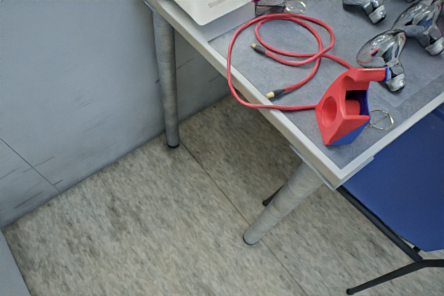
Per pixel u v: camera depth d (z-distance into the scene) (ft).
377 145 1.558
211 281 3.579
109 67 2.847
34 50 2.265
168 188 4.100
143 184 4.128
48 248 3.758
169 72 2.927
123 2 2.400
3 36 2.056
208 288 3.545
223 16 1.995
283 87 1.722
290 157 4.294
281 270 3.626
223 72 1.848
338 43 1.874
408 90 1.708
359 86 1.366
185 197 4.042
